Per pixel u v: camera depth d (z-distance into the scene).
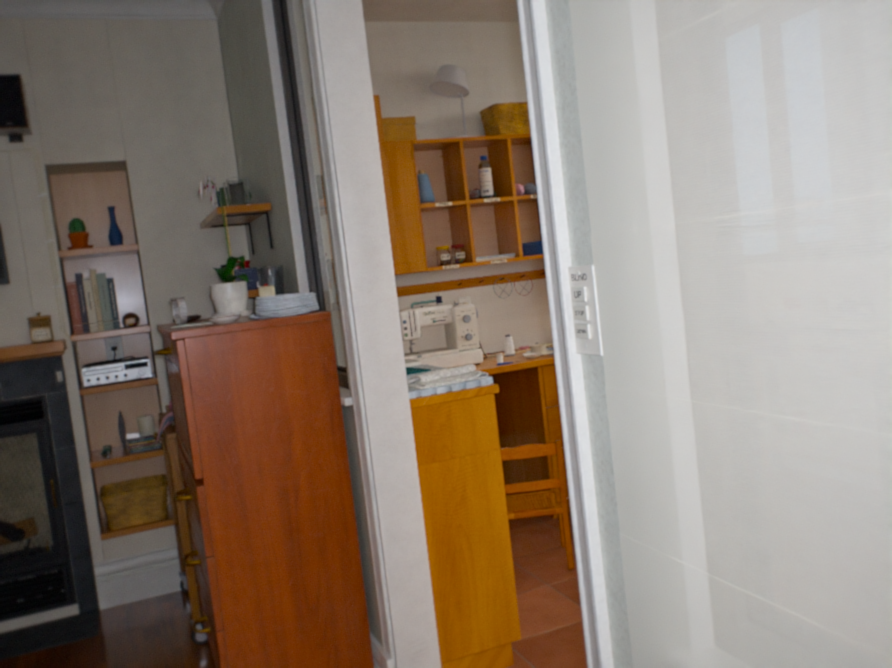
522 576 3.240
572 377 1.110
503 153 4.168
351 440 2.358
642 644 0.962
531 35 1.093
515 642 2.694
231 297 2.687
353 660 2.350
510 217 4.191
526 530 3.777
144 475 3.751
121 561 3.449
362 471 2.227
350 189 2.134
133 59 3.419
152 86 3.449
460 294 4.310
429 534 2.425
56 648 3.080
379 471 2.185
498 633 2.516
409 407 2.210
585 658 2.537
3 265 3.172
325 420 2.301
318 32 2.098
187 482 2.614
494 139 4.091
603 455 1.093
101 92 3.378
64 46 3.324
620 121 0.870
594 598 1.135
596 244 1.040
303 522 2.286
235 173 3.581
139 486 3.707
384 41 4.122
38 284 3.313
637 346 0.893
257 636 2.249
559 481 3.229
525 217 4.428
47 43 3.302
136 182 3.436
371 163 2.153
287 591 2.275
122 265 3.692
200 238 3.535
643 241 0.948
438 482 2.430
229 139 3.568
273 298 2.270
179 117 3.491
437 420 2.424
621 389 0.932
